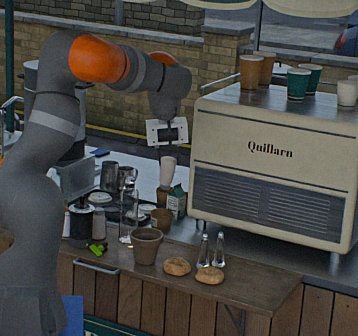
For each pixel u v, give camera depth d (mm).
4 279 2081
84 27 7566
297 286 2543
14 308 2037
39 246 2039
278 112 2632
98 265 2584
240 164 2728
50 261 2093
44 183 2041
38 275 2082
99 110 7748
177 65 2412
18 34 7974
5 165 2074
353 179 2559
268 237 2878
